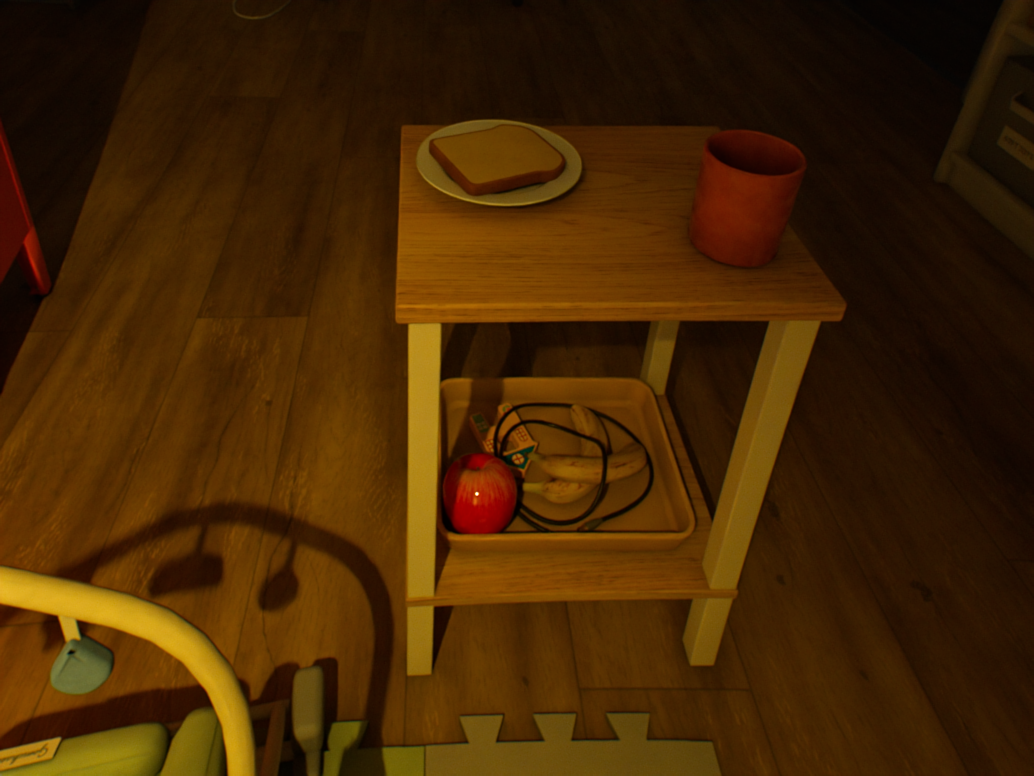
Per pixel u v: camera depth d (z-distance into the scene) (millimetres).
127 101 2083
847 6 2953
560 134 885
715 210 670
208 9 2689
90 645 538
